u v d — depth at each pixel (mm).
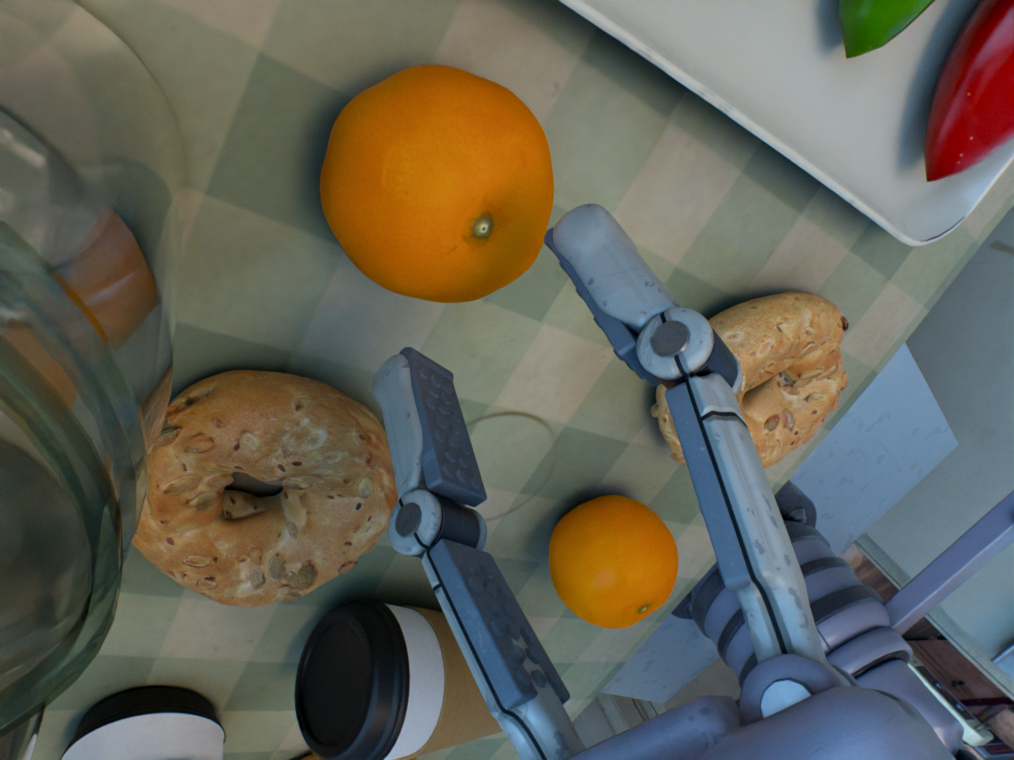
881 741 58
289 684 304
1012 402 1119
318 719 256
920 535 1192
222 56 154
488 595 107
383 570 282
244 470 191
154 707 260
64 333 177
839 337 265
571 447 281
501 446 265
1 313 167
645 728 73
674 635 868
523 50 179
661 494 325
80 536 216
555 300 232
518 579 322
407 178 138
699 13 188
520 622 108
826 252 269
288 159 173
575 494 300
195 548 203
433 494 119
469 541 120
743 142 223
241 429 184
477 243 149
